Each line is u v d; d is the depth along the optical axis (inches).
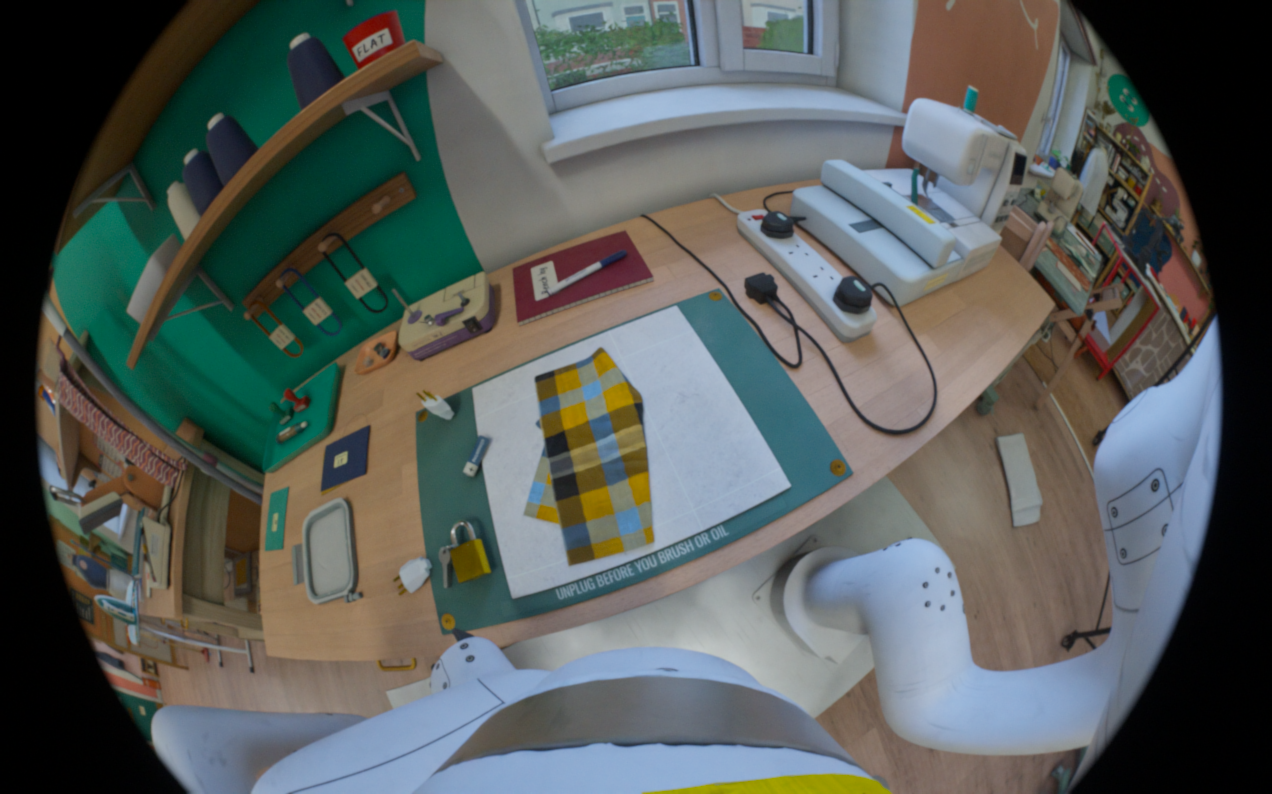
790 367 15.02
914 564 6.32
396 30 6.14
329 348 21.57
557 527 12.69
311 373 22.20
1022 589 21.91
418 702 3.19
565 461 14.00
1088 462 24.32
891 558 7.13
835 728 22.46
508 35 10.85
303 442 17.63
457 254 21.31
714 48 20.43
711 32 18.90
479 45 10.76
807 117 18.38
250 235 11.45
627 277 19.32
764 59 21.23
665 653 3.13
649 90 23.29
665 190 23.15
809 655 13.01
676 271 19.54
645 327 17.25
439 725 2.76
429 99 12.24
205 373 14.75
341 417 18.23
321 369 22.52
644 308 18.28
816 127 20.80
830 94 21.68
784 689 12.41
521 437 15.04
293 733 2.91
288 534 14.04
